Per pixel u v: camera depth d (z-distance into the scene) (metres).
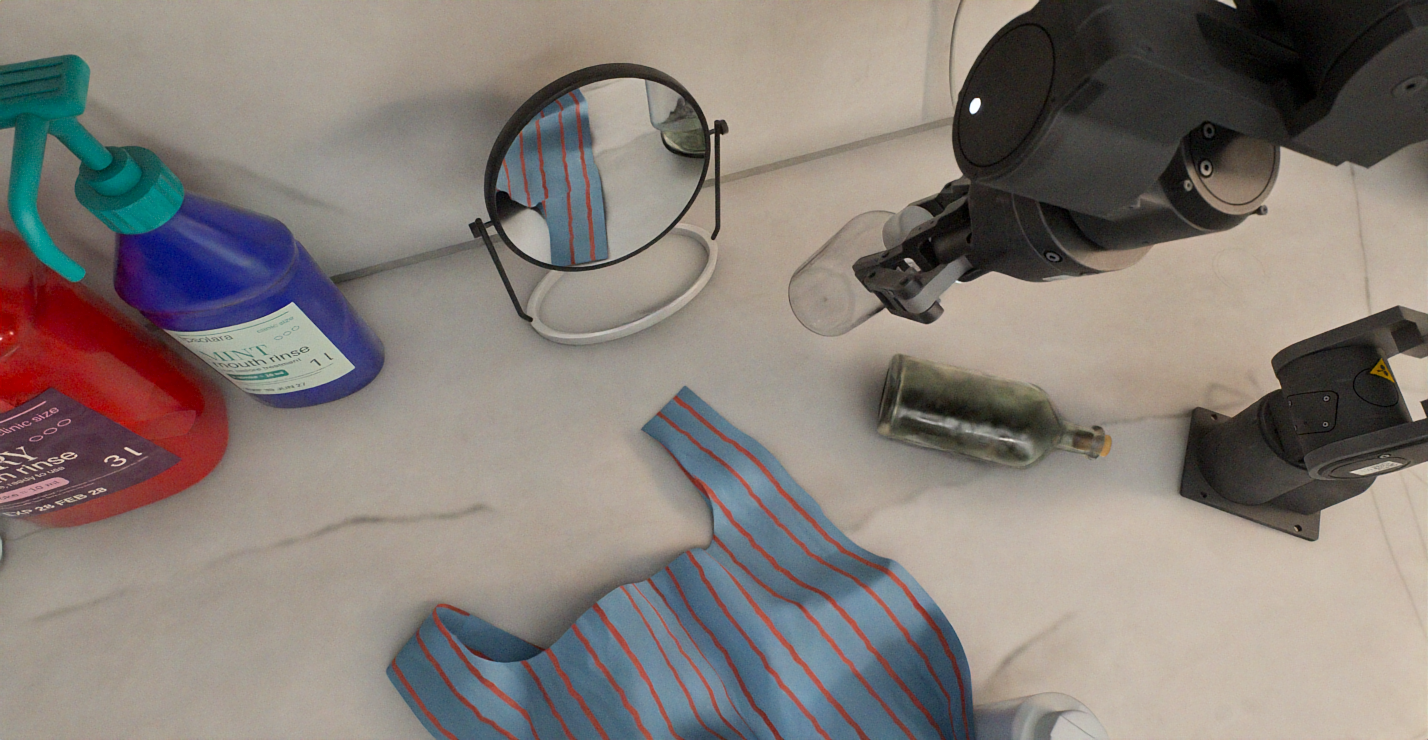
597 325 0.681
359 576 0.597
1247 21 0.263
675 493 0.624
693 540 0.607
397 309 0.699
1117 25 0.233
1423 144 0.771
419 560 0.602
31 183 0.372
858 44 0.659
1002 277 0.709
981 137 0.281
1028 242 0.343
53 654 0.575
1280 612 0.581
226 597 0.591
